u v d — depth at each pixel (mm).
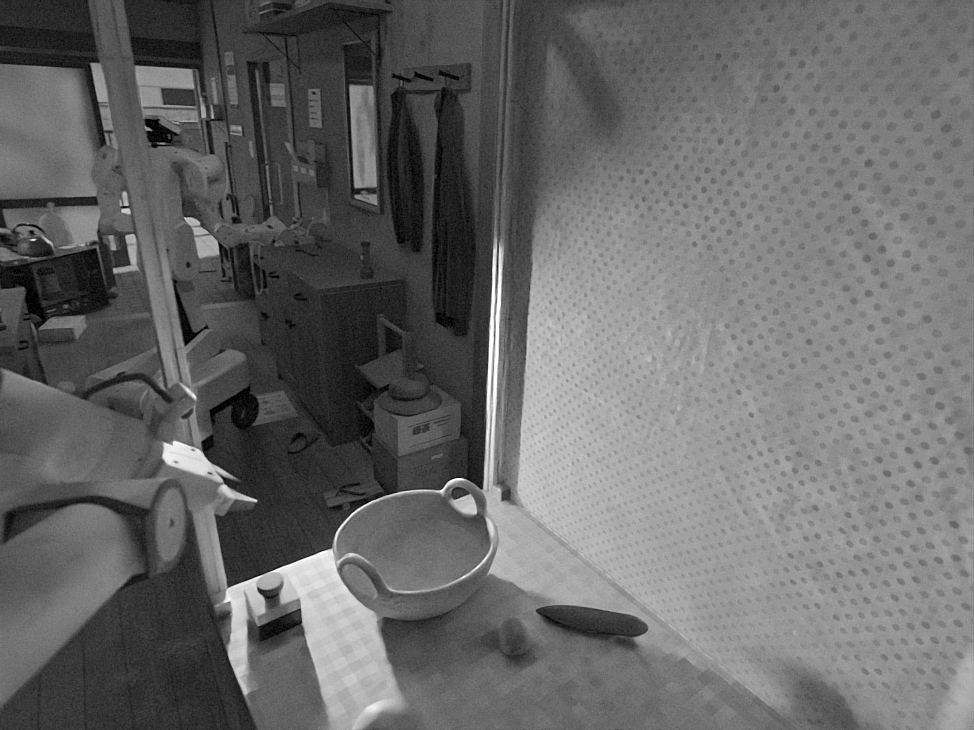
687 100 754
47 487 499
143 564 490
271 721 798
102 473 581
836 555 719
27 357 2563
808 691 789
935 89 550
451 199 2214
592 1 841
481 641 931
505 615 981
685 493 889
